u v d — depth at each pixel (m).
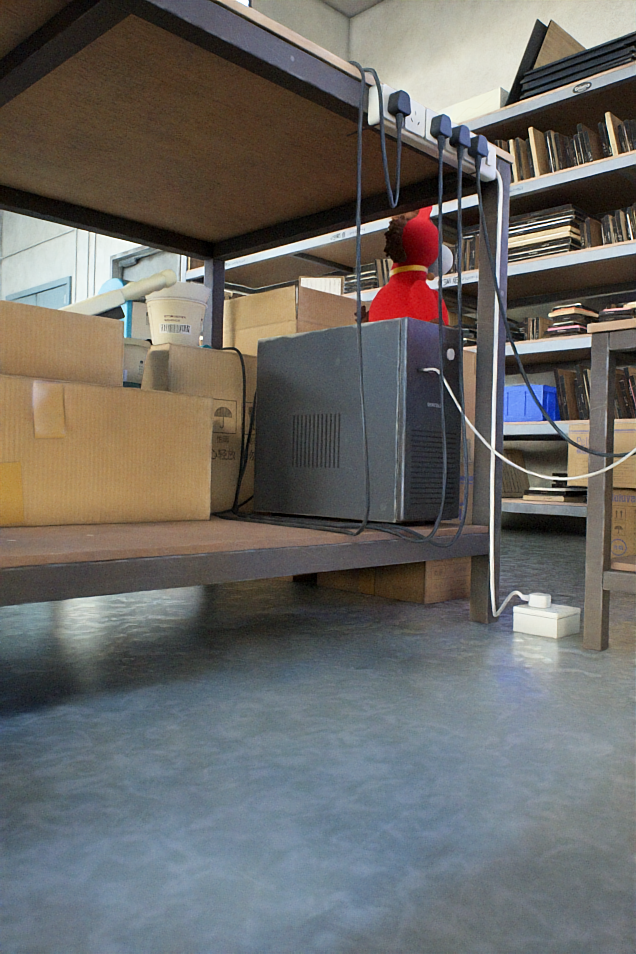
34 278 8.106
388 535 1.245
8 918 0.479
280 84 1.106
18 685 0.978
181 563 0.963
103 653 1.153
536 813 0.646
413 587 1.664
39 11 1.012
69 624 1.354
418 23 4.638
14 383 1.163
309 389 1.499
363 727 0.850
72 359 1.270
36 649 1.167
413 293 1.774
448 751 0.784
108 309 1.344
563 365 3.699
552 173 3.140
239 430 1.680
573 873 0.550
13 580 0.815
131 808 0.636
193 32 0.979
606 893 0.525
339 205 1.728
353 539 1.187
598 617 1.247
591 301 3.859
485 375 1.458
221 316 2.066
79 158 1.498
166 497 1.356
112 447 1.279
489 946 0.463
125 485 1.298
